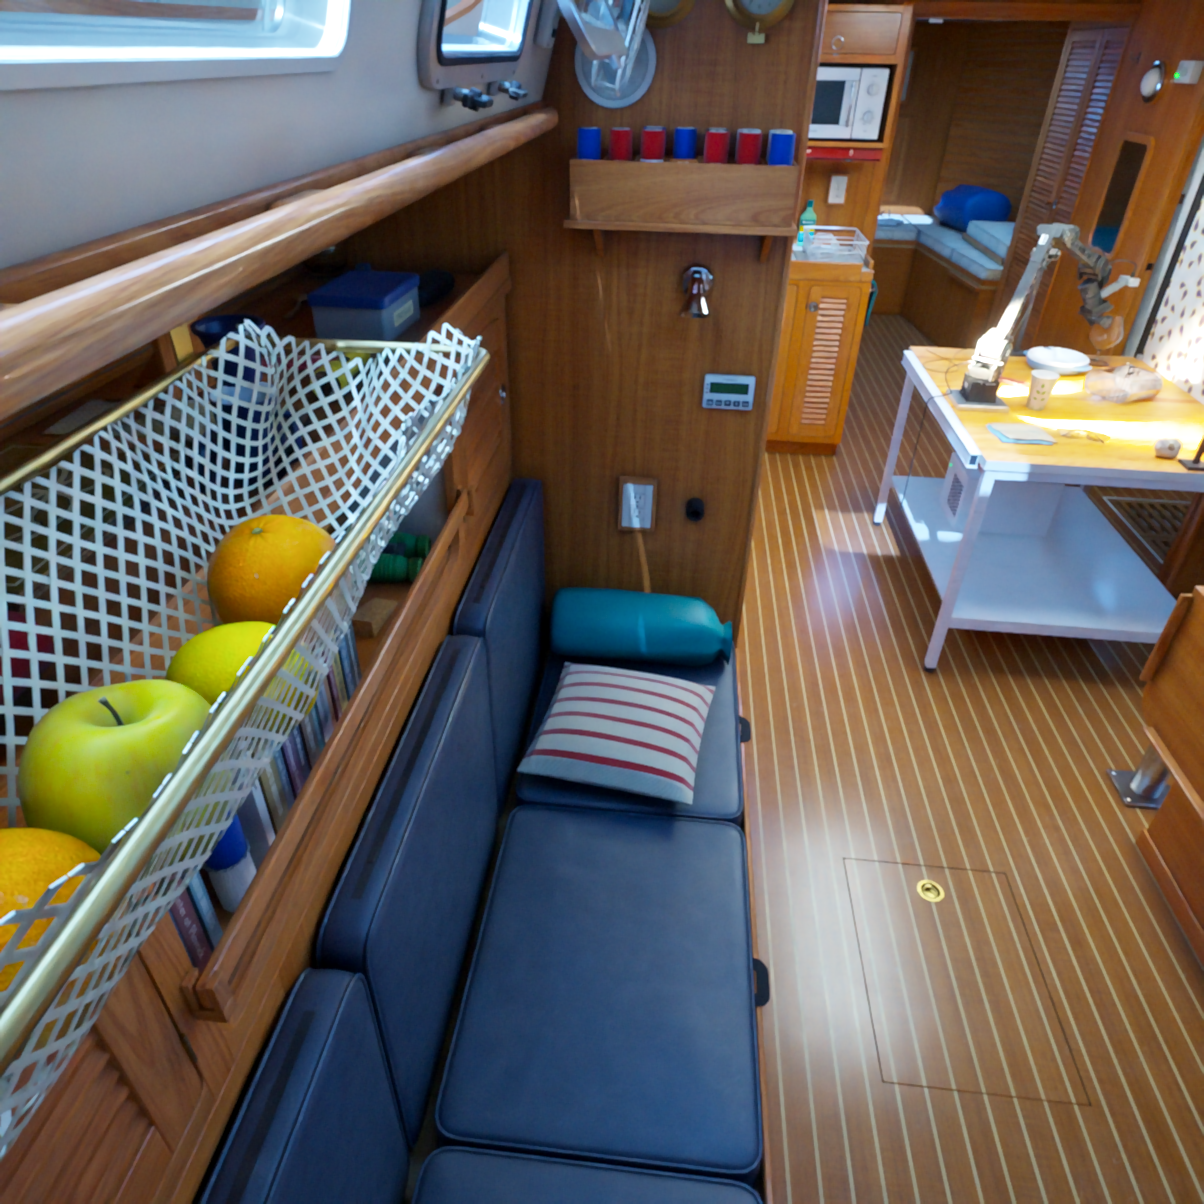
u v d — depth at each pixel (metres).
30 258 0.369
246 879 0.863
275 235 0.477
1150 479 2.262
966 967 1.840
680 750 1.672
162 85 0.425
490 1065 1.239
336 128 0.658
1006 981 1.814
